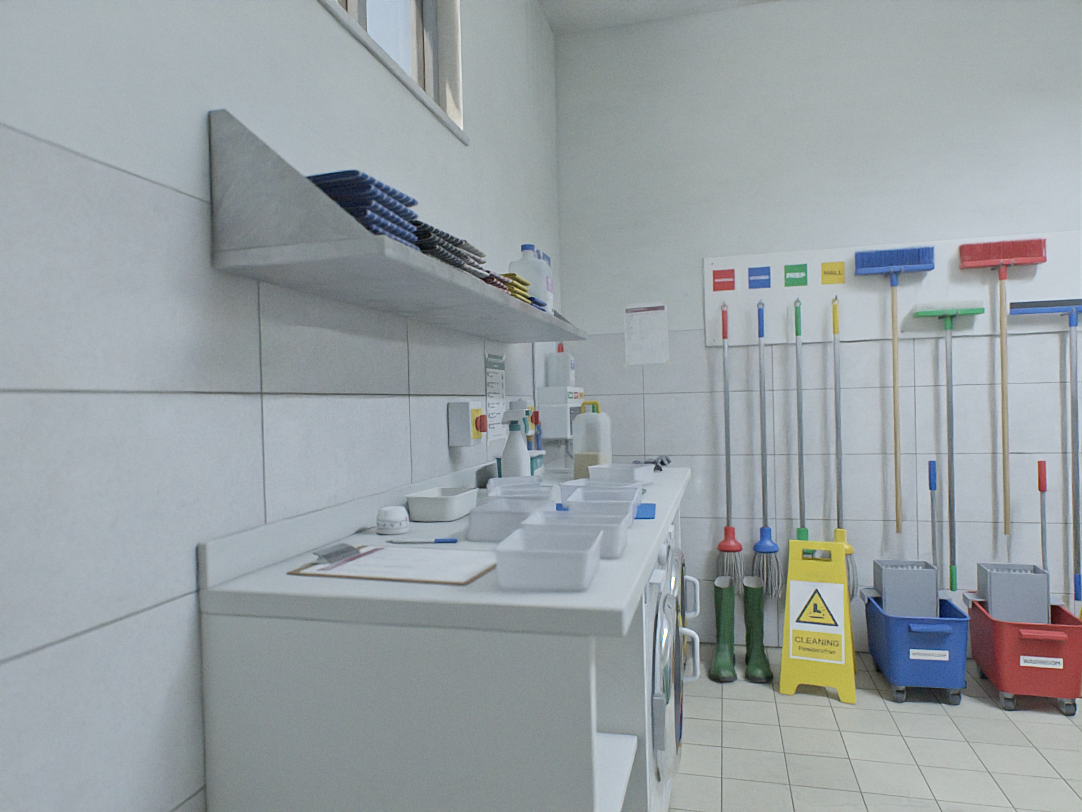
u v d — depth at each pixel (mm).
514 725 954
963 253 3019
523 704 950
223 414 1140
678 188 3400
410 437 1820
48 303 848
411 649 990
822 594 2830
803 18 3246
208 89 1123
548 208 3341
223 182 1113
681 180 3395
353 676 1013
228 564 1114
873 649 2941
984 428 3091
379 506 1603
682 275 3402
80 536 883
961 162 3096
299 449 1342
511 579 1080
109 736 918
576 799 934
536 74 3175
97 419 911
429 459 1931
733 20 3323
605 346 3501
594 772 932
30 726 815
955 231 3106
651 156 3429
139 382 978
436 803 984
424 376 1911
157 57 1022
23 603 810
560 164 3542
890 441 3186
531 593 998
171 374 1035
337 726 1021
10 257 804
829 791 2112
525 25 3009
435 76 2228
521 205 2886
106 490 922
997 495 3083
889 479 3190
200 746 1074
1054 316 3007
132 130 975
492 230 2510
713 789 2138
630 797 1522
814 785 2146
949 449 3059
